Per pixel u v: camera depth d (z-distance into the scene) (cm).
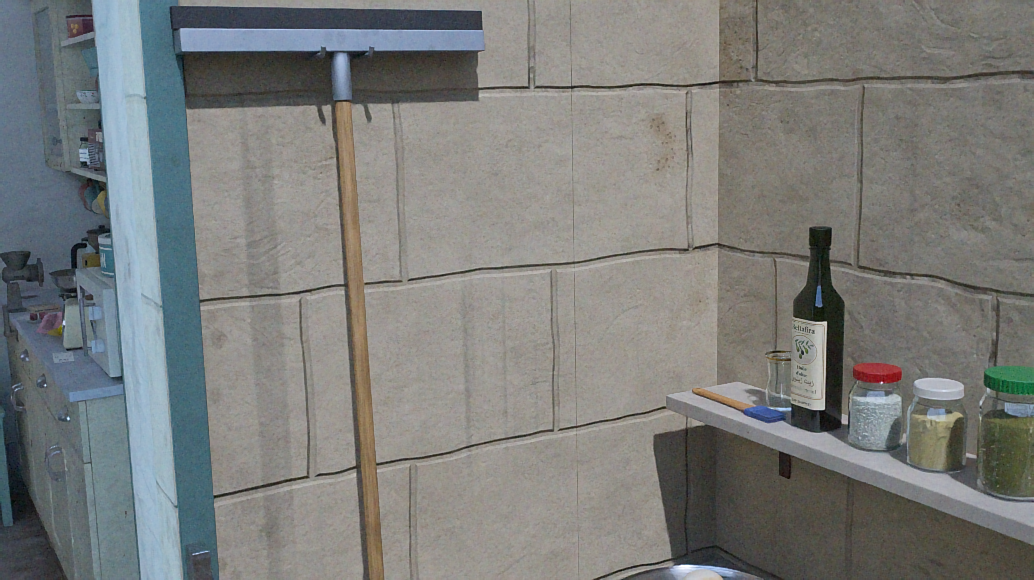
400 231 167.8
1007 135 146.3
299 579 167.1
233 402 158.5
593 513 192.7
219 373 156.9
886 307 166.8
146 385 165.2
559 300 183.7
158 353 155.7
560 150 179.9
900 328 164.9
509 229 177.2
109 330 318.2
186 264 151.4
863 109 166.7
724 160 194.7
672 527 202.0
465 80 169.9
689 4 188.6
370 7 160.9
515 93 174.5
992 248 150.0
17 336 433.9
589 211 184.0
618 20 181.9
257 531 162.8
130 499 324.4
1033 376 137.1
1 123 467.3
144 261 157.4
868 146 166.6
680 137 191.3
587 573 193.8
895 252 164.3
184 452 154.7
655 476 198.5
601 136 183.3
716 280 199.5
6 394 482.2
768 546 195.2
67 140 428.6
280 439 162.7
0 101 466.0
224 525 160.2
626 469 195.0
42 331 388.9
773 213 185.6
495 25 171.2
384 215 166.2
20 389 434.0
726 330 198.9
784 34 179.1
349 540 170.4
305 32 151.6
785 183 182.4
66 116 426.9
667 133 189.9
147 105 146.6
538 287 181.3
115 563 324.6
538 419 184.7
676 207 192.9
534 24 174.5
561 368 185.6
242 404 159.2
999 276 149.5
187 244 151.1
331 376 165.4
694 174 193.9
